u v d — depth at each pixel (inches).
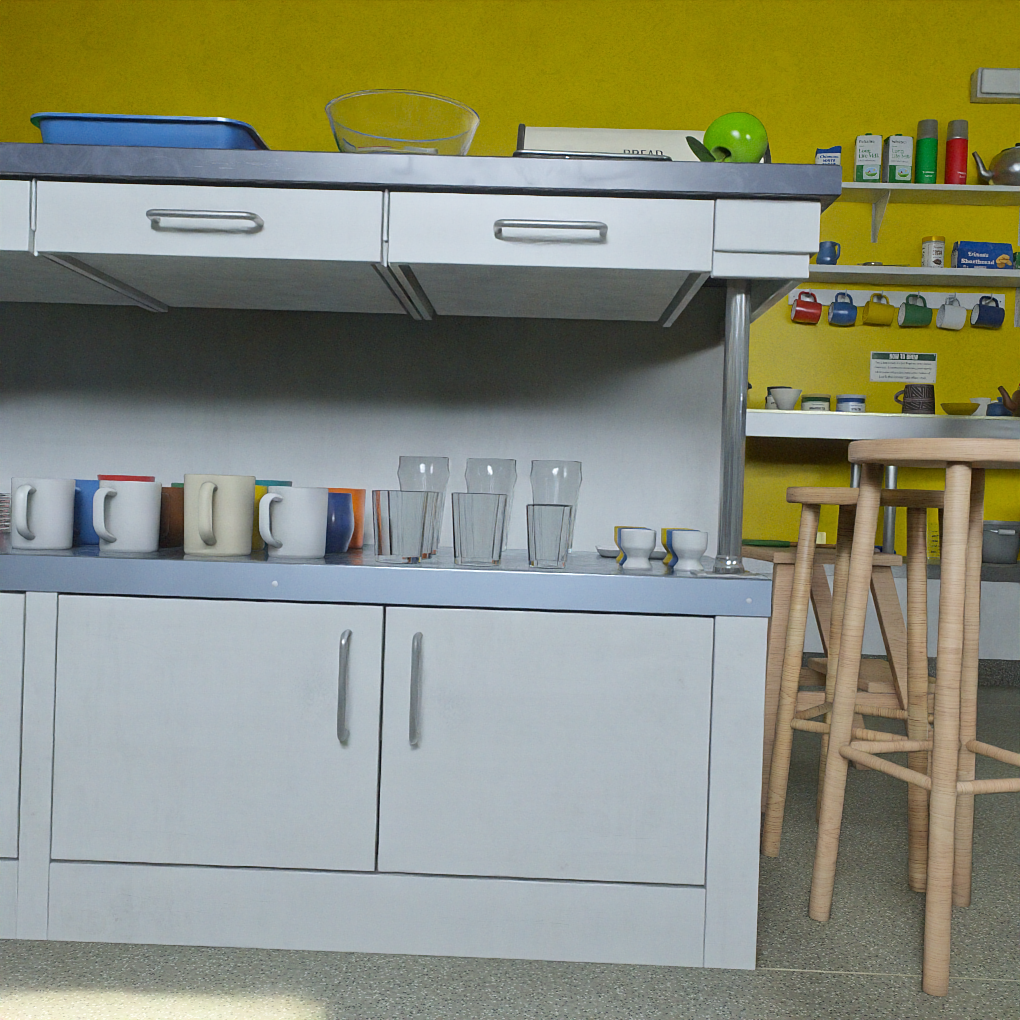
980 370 168.42
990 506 168.75
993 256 163.30
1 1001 50.27
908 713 69.40
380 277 59.64
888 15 167.81
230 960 55.21
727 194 53.29
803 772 97.24
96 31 170.77
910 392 150.11
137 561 56.29
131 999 50.79
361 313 77.19
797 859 73.60
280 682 56.36
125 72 170.77
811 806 86.49
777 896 66.61
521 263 53.99
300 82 170.15
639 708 55.94
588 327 76.83
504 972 54.81
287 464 77.51
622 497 76.98
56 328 77.73
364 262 54.49
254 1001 50.94
